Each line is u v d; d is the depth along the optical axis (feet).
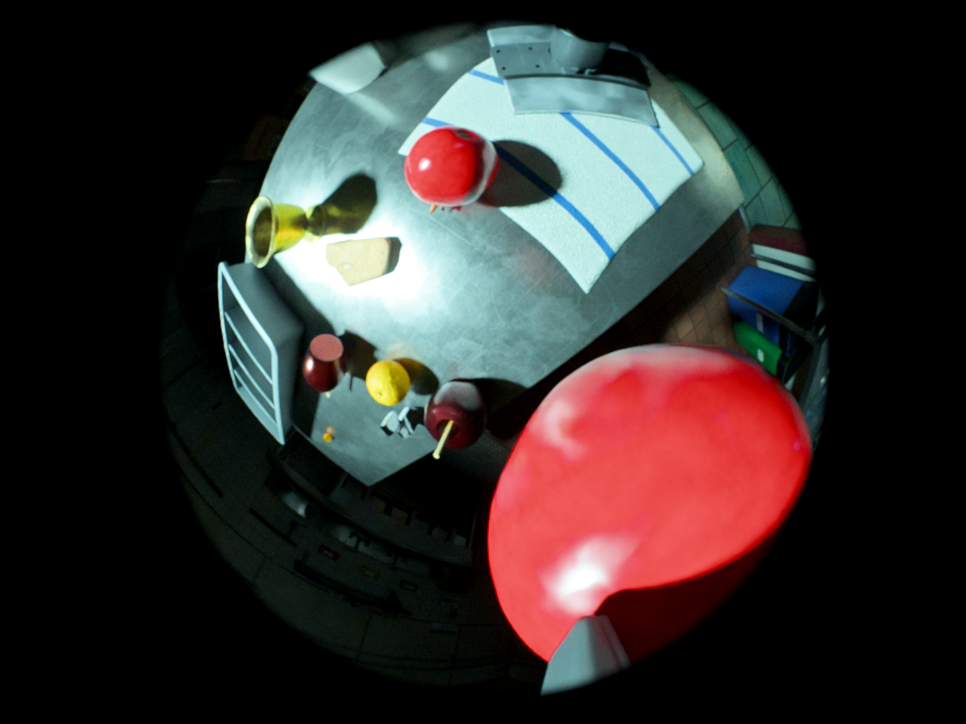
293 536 3.181
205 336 2.167
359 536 4.954
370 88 0.323
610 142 0.450
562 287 0.802
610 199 0.586
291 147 0.432
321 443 1.826
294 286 0.912
